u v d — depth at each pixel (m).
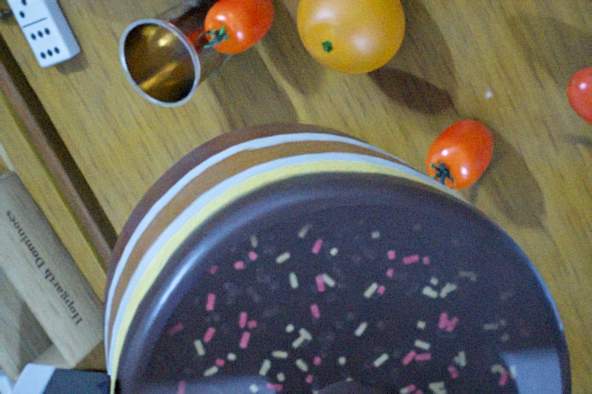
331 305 0.210
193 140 0.698
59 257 0.790
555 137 0.584
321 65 0.630
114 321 0.234
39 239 0.783
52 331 0.770
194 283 0.205
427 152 0.579
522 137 0.592
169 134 0.705
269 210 0.206
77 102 0.729
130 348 0.208
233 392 0.210
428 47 0.594
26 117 0.757
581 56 0.557
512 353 0.218
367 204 0.208
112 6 0.680
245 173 0.229
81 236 0.785
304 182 0.208
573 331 0.632
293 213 0.206
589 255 0.606
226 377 0.210
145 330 0.207
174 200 0.244
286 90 0.649
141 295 0.215
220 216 0.208
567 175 0.590
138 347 0.207
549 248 0.615
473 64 0.587
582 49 0.556
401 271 0.211
